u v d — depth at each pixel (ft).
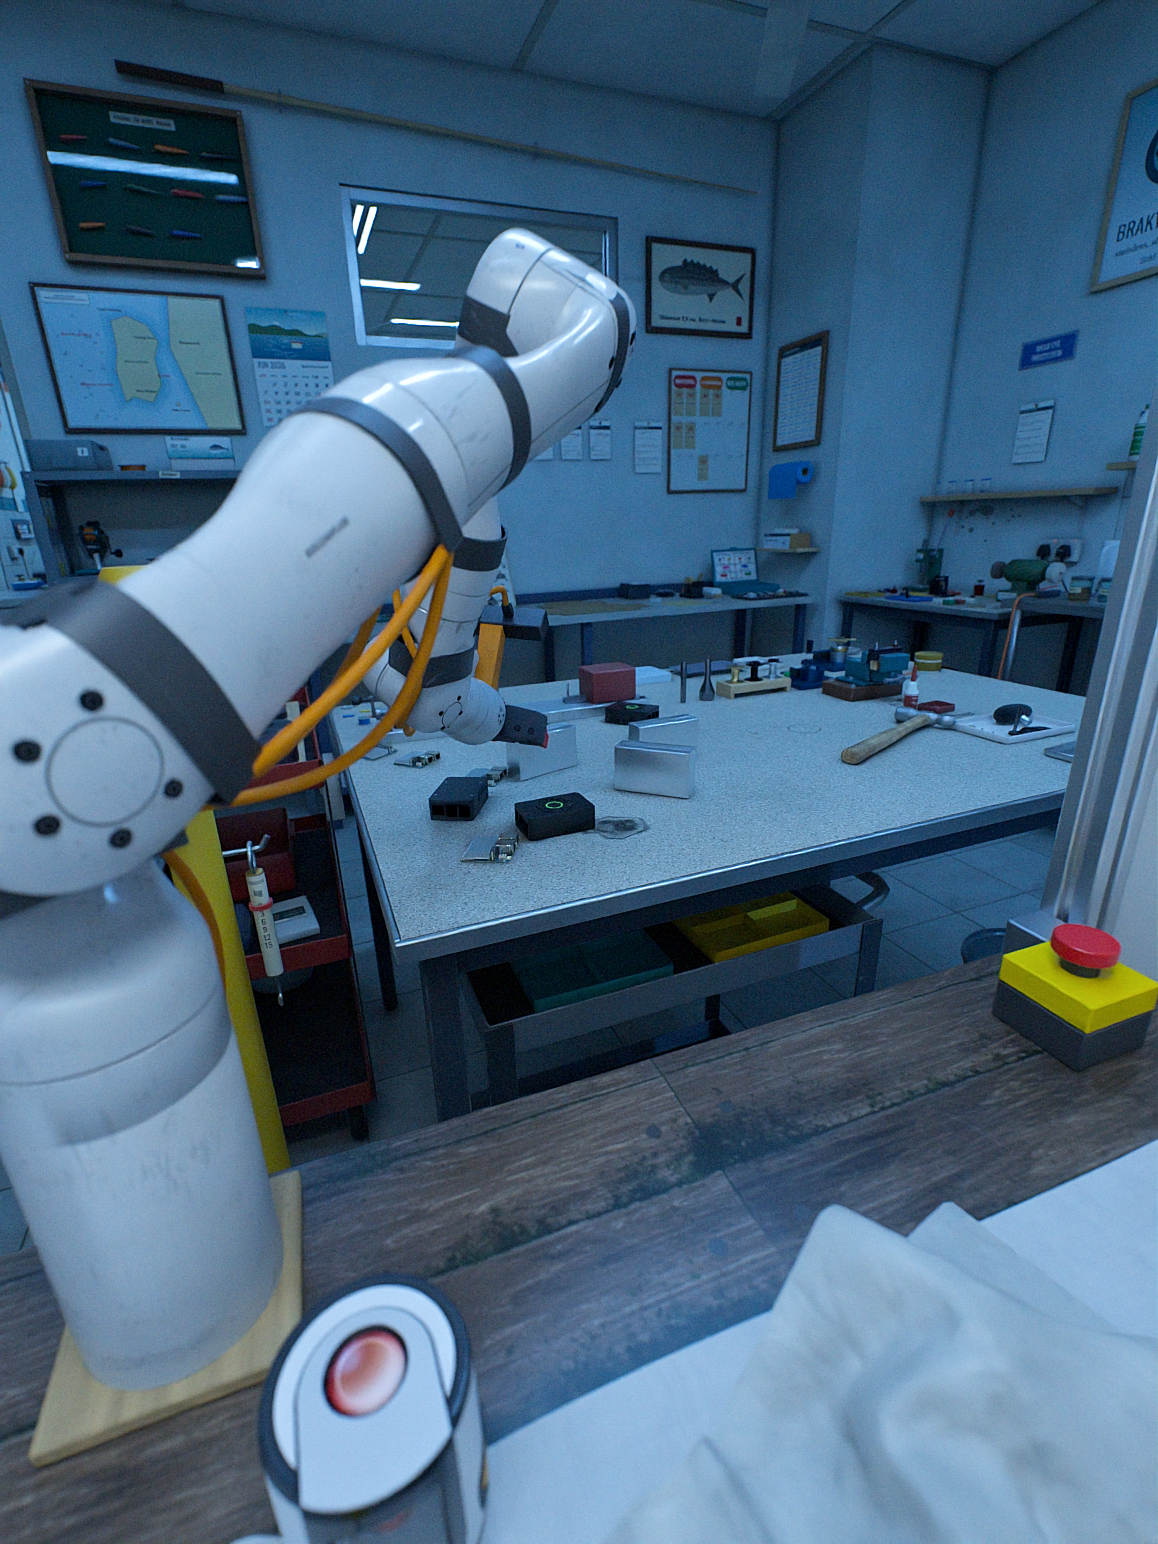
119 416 8.916
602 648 12.372
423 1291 0.911
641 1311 1.147
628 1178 1.379
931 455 11.307
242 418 9.396
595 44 8.927
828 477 10.955
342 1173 1.411
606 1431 0.995
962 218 10.248
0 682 0.693
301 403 9.618
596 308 1.456
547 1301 1.166
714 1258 1.225
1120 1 8.267
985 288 10.275
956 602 9.790
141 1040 0.888
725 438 11.980
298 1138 4.803
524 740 2.848
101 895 0.971
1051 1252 1.213
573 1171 1.398
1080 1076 1.588
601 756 3.985
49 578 8.251
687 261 10.876
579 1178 1.383
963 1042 1.701
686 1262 1.220
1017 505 10.325
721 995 6.090
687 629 12.876
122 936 0.933
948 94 9.613
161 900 1.014
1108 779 1.800
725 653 13.329
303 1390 0.802
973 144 9.964
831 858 2.850
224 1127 1.023
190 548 0.856
